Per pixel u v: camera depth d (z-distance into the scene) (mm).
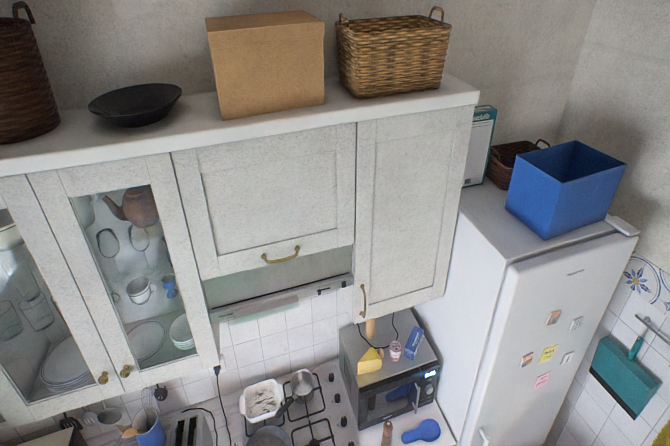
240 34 977
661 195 1495
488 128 1520
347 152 1197
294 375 1936
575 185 1251
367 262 1441
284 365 2040
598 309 1495
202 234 1161
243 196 1157
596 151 1409
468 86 1270
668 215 1481
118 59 1166
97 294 1137
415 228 1453
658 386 1571
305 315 1920
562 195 1247
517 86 1712
